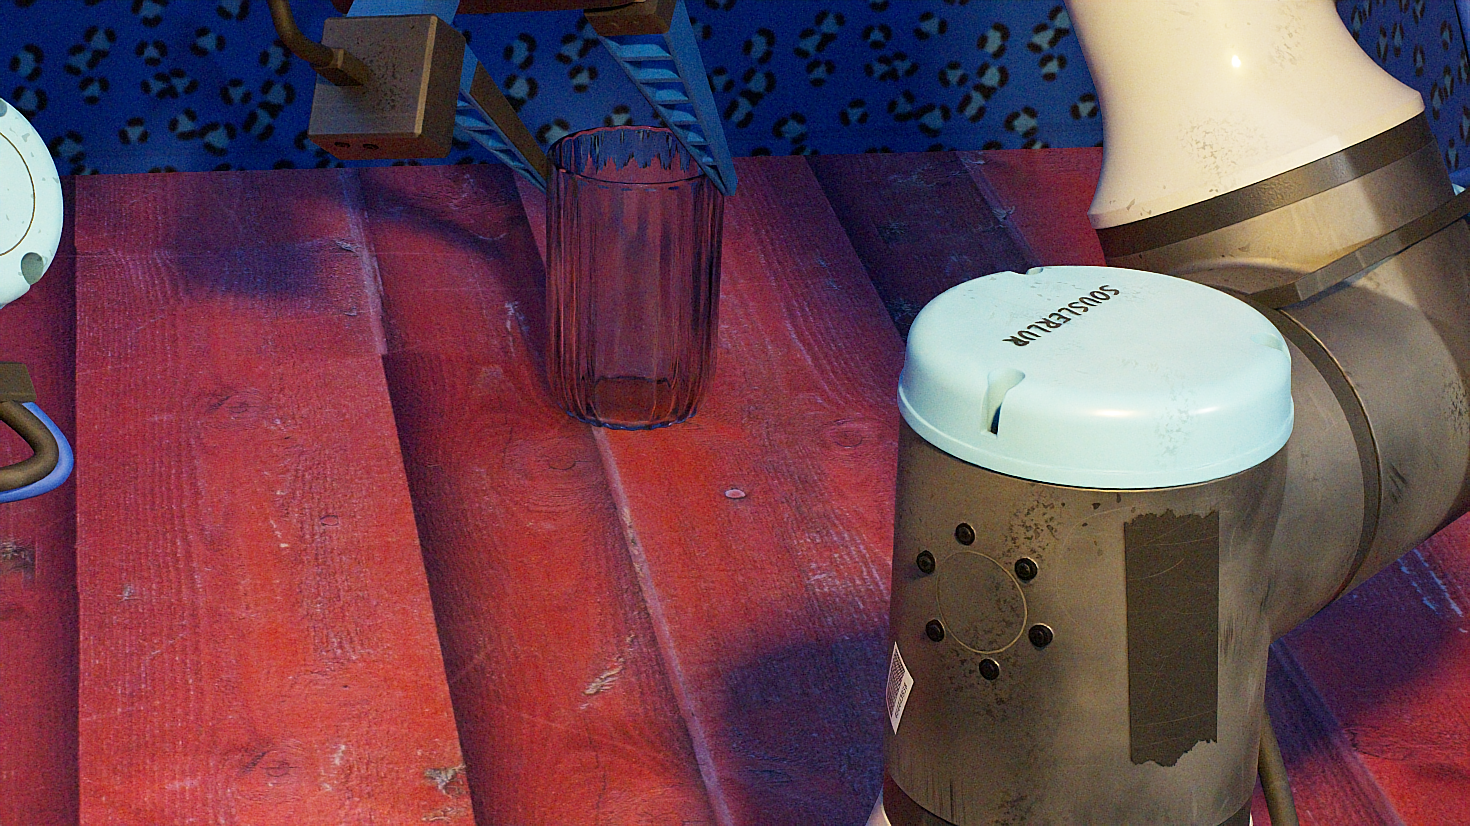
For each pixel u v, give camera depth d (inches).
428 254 61.71
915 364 33.79
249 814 44.65
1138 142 37.35
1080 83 67.04
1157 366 33.28
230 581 50.37
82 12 63.57
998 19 66.30
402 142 47.40
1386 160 36.80
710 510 52.88
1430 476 36.47
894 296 60.59
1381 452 35.62
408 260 61.43
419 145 47.44
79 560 50.83
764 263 61.78
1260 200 36.52
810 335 58.96
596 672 48.26
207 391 56.24
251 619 49.36
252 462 53.93
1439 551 52.34
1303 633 49.88
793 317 59.64
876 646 49.16
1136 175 37.30
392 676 47.99
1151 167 37.14
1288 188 36.49
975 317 34.22
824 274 61.40
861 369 57.76
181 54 64.14
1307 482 34.63
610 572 50.96
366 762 45.90
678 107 52.44
